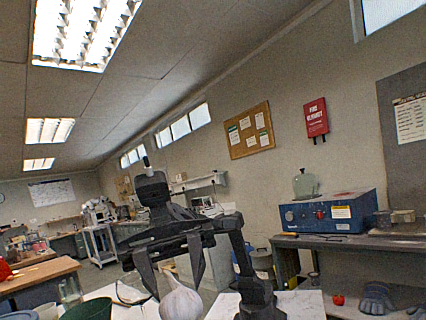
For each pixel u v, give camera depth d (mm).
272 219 2721
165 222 380
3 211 6009
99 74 2277
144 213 4631
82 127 3604
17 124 2995
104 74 2298
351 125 1903
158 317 777
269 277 2536
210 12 1771
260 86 2422
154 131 4313
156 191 356
